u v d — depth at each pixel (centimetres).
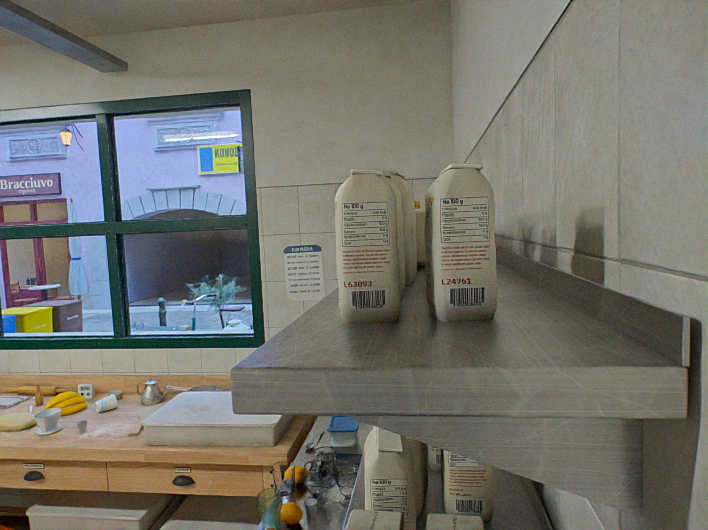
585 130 48.5
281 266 273.6
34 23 209.0
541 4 64.1
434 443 38.2
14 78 286.5
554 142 60.4
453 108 249.0
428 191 48.2
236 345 281.0
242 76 267.9
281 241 272.4
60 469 226.2
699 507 29.9
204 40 269.2
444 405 31.4
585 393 30.1
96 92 280.2
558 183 58.8
